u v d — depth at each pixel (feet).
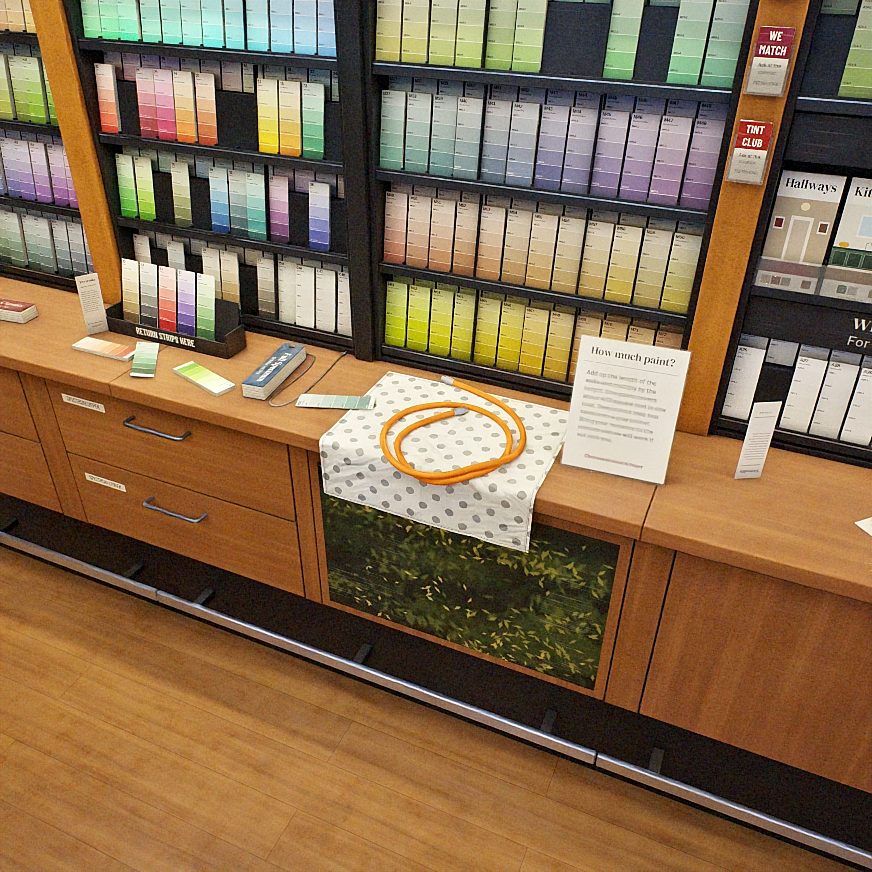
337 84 5.317
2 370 6.391
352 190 5.374
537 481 4.801
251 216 5.976
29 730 6.317
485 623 5.563
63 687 6.669
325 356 6.147
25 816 5.716
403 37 4.828
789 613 4.481
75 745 6.206
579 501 4.648
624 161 4.710
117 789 5.898
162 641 7.099
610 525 4.563
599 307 5.144
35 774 5.995
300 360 6.015
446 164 5.149
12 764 6.064
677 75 4.313
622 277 5.034
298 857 5.483
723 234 4.535
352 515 5.558
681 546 4.435
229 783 5.946
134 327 6.333
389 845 5.559
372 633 6.323
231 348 6.094
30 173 6.711
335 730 6.339
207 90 5.646
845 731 4.746
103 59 5.986
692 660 4.955
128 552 7.197
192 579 6.992
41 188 6.726
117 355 6.070
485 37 4.644
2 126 6.472
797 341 4.773
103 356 6.118
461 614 5.618
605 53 4.426
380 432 5.244
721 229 4.526
